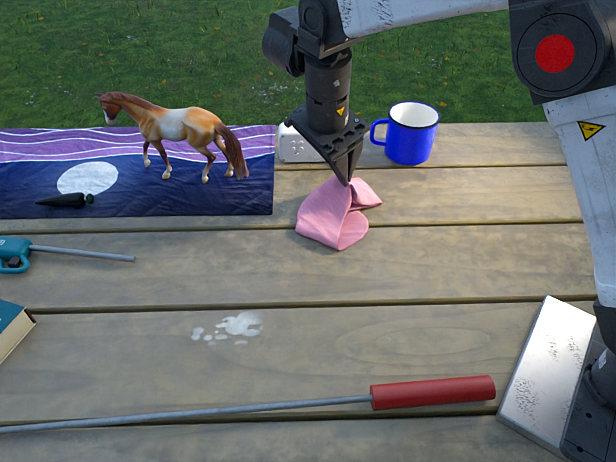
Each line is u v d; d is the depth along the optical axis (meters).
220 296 0.593
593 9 0.294
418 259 0.640
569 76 0.321
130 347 0.539
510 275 0.620
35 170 0.781
